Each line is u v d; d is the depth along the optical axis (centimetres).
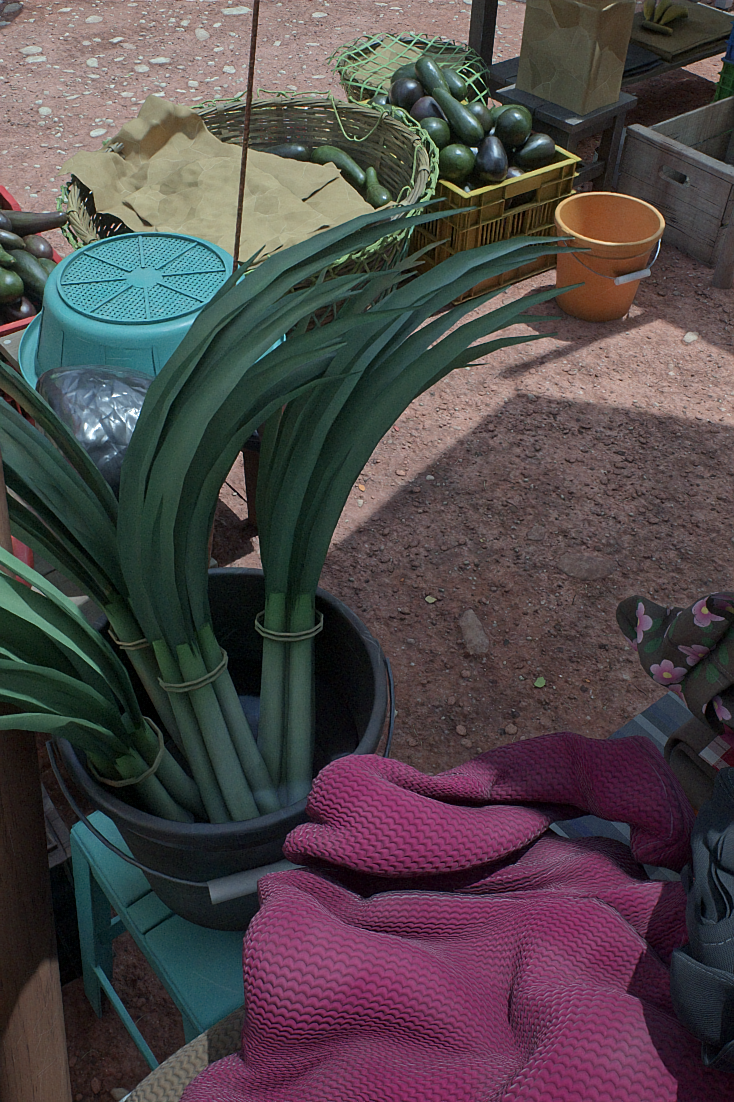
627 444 219.1
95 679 75.7
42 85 342.8
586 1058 41.3
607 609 186.5
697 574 193.1
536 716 170.0
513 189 240.8
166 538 77.5
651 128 276.4
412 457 214.4
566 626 183.6
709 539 199.8
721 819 48.6
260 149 253.7
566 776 53.5
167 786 86.5
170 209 232.1
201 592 84.6
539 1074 41.2
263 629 88.9
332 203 228.6
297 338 73.2
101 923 123.6
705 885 44.3
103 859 100.8
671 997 41.3
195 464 75.4
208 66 358.0
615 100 259.5
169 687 86.1
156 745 81.5
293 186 235.1
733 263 257.3
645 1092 40.5
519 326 249.0
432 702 171.3
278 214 222.5
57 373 132.5
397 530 199.6
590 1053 41.5
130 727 78.2
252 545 195.3
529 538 198.0
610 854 52.1
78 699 68.4
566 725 168.9
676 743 71.0
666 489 209.5
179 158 243.2
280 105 253.0
